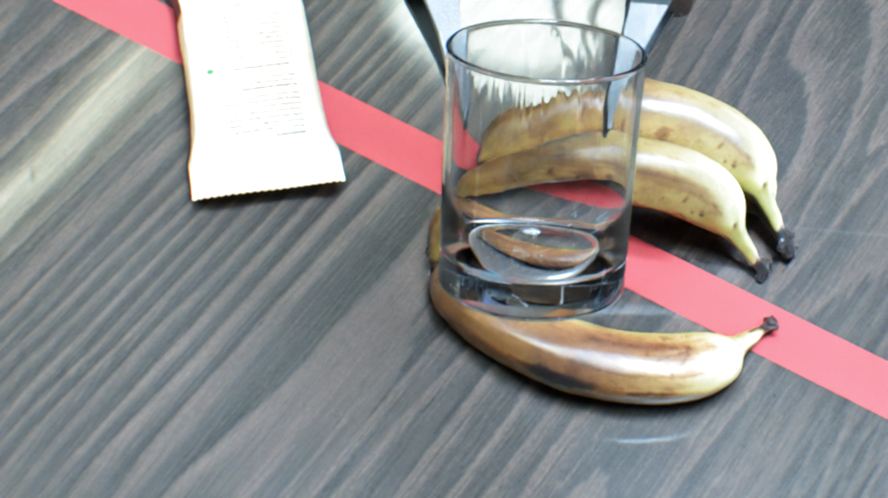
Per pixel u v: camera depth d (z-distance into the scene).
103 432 1.179
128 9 1.368
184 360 1.211
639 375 1.191
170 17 1.366
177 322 1.226
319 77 1.344
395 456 1.182
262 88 1.300
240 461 1.174
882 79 1.373
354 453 1.181
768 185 1.269
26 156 1.291
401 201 1.289
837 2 1.412
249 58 1.314
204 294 1.239
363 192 1.291
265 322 1.230
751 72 1.370
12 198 1.272
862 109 1.357
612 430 1.201
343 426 1.191
